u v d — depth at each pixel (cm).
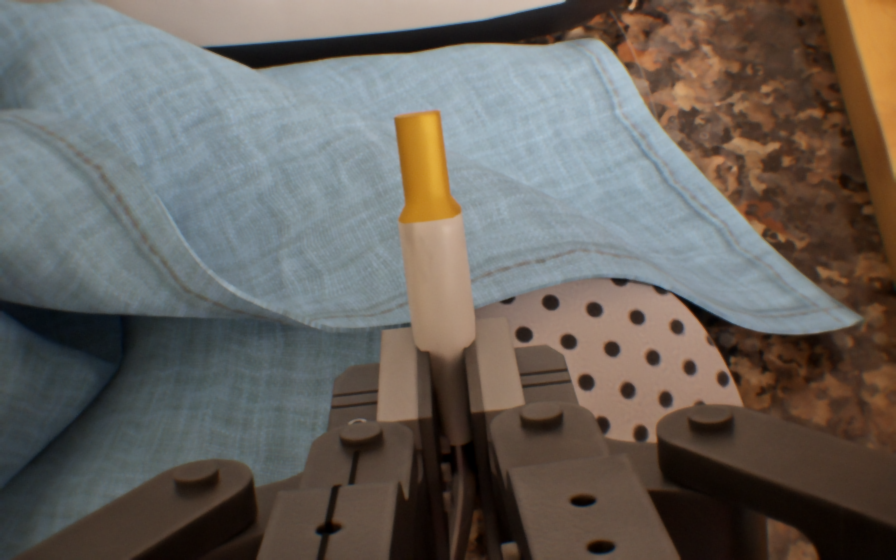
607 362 21.7
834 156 28.8
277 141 23.7
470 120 28.2
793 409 25.5
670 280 22.7
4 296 22.6
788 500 13.7
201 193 23.6
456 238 18.3
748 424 15.1
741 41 30.7
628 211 27.8
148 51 24.5
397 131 18.3
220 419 22.5
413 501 14.9
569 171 28.3
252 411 22.4
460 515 20.0
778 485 13.7
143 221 20.7
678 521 15.0
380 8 28.5
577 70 29.1
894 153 26.7
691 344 22.4
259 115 23.9
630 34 31.0
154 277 20.6
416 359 18.4
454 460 19.7
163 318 24.4
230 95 24.0
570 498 12.8
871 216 27.9
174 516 14.5
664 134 29.1
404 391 17.4
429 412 16.6
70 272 21.3
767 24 31.0
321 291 21.8
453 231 18.3
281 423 22.2
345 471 15.1
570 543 12.0
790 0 31.4
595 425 15.5
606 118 29.0
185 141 23.7
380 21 28.8
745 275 26.4
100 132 23.8
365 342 21.8
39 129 22.7
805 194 28.2
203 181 23.6
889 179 26.7
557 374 18.4
